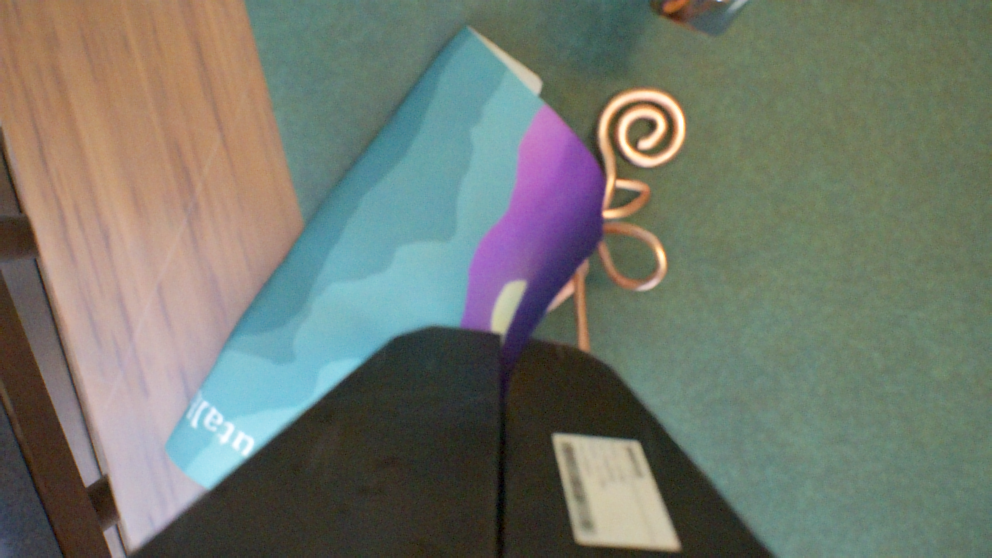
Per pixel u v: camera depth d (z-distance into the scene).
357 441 0.086
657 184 0.149
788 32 0.146
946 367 0.154
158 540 0.069
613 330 0.151
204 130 0.146
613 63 0.146
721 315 0.152
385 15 0.144
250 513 0.074
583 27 0.145
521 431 0.093
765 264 0.151
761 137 0.148
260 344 0.139
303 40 0.144
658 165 0.147
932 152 0.149
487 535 0.076
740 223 0.150
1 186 0.874
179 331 0.150
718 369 0.153
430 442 0.088
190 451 0.144
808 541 0.157
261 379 0.140
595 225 0.099
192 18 0.144
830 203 0.150
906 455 0.156
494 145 0.132
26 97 0.144
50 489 0.541
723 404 0.153
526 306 0.108
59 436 0.570
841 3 0.146
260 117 0.146
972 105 0.149
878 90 0.148
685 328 0.152
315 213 0.147
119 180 0.146
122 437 0.151
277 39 0.144
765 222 0.150
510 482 0.083
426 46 0.145
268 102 0.146
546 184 0.127
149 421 0.151
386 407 0.093
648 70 0.146
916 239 0.151
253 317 0.140
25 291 0.887
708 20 0.114
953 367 0.154
